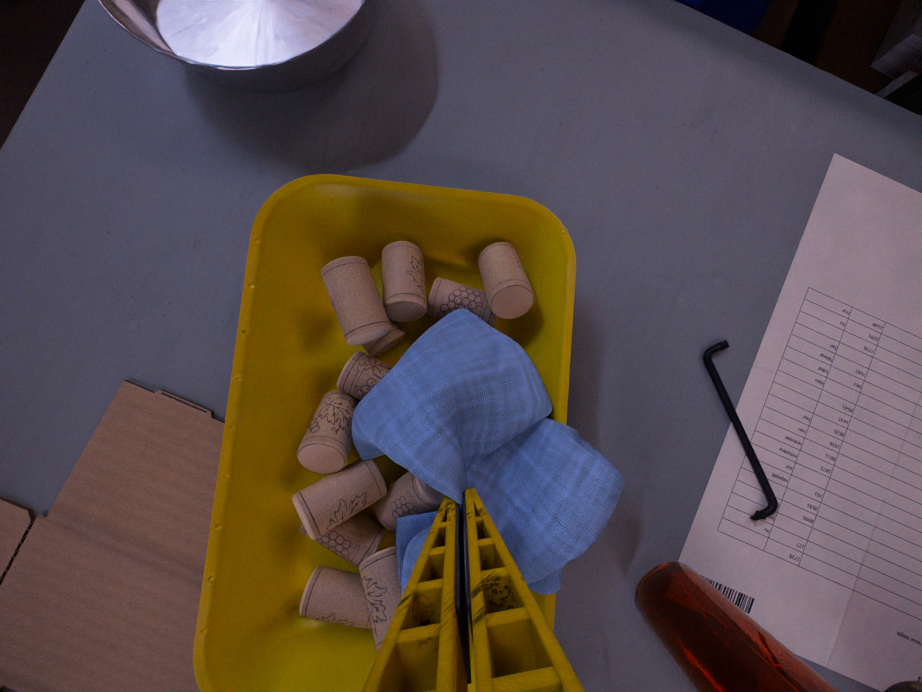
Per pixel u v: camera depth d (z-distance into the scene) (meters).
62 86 0.222
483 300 0.201
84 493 0.207
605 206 0.235
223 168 0.224
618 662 0.220
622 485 0.178
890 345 0.240
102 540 0.206
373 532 0.192
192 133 0.224
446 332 0.182
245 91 0.213
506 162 0.234
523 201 0.189
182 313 0.218
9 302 0.213
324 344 0.212
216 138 0.225
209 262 0.221
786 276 0.239
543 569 0.168
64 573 0.204
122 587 0.205
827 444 0.234
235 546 0.175
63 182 0.219
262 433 0.185
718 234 0.238
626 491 0.226
